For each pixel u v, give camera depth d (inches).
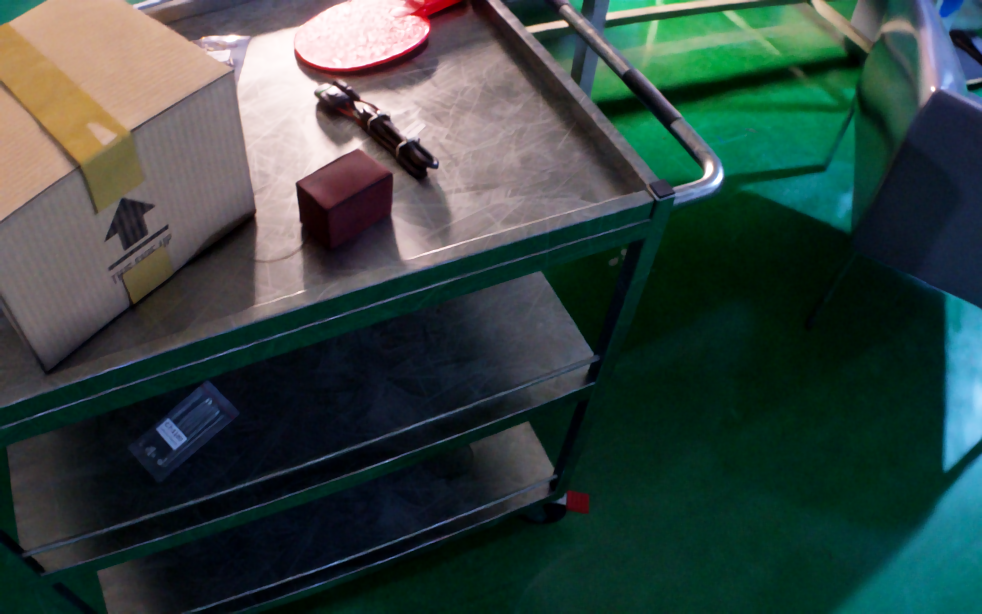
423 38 35.75
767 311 69.22
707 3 91.41
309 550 46.23
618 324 35.50
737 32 100.13
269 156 30.73
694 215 76.06
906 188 51.82
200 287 26.42
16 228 19.52
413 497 49.08
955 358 67.68
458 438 37.32
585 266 70.68
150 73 23.21
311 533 46.94
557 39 93.68
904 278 73.70
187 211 25.44
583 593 52.26
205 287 26.44
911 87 50.42
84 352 24.34
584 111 32.52
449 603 51.20
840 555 54.66
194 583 43.99
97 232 22.43
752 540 55.31
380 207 28.41
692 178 79.49
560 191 30.61
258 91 33.37
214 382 37.71
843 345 67.50
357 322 26.88
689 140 32.44
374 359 39.34
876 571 53.80
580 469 58.28
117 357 23.17
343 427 36.85
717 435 60.85
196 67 23.47
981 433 62.34
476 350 40.15
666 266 71.51
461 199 29.91
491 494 49.63
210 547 45.58
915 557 54.54
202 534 33.74
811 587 52.98
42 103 22.12
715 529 55.78
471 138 32.17
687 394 63.07
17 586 47.64
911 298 72.05
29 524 31.78
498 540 54.36
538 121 33.22
